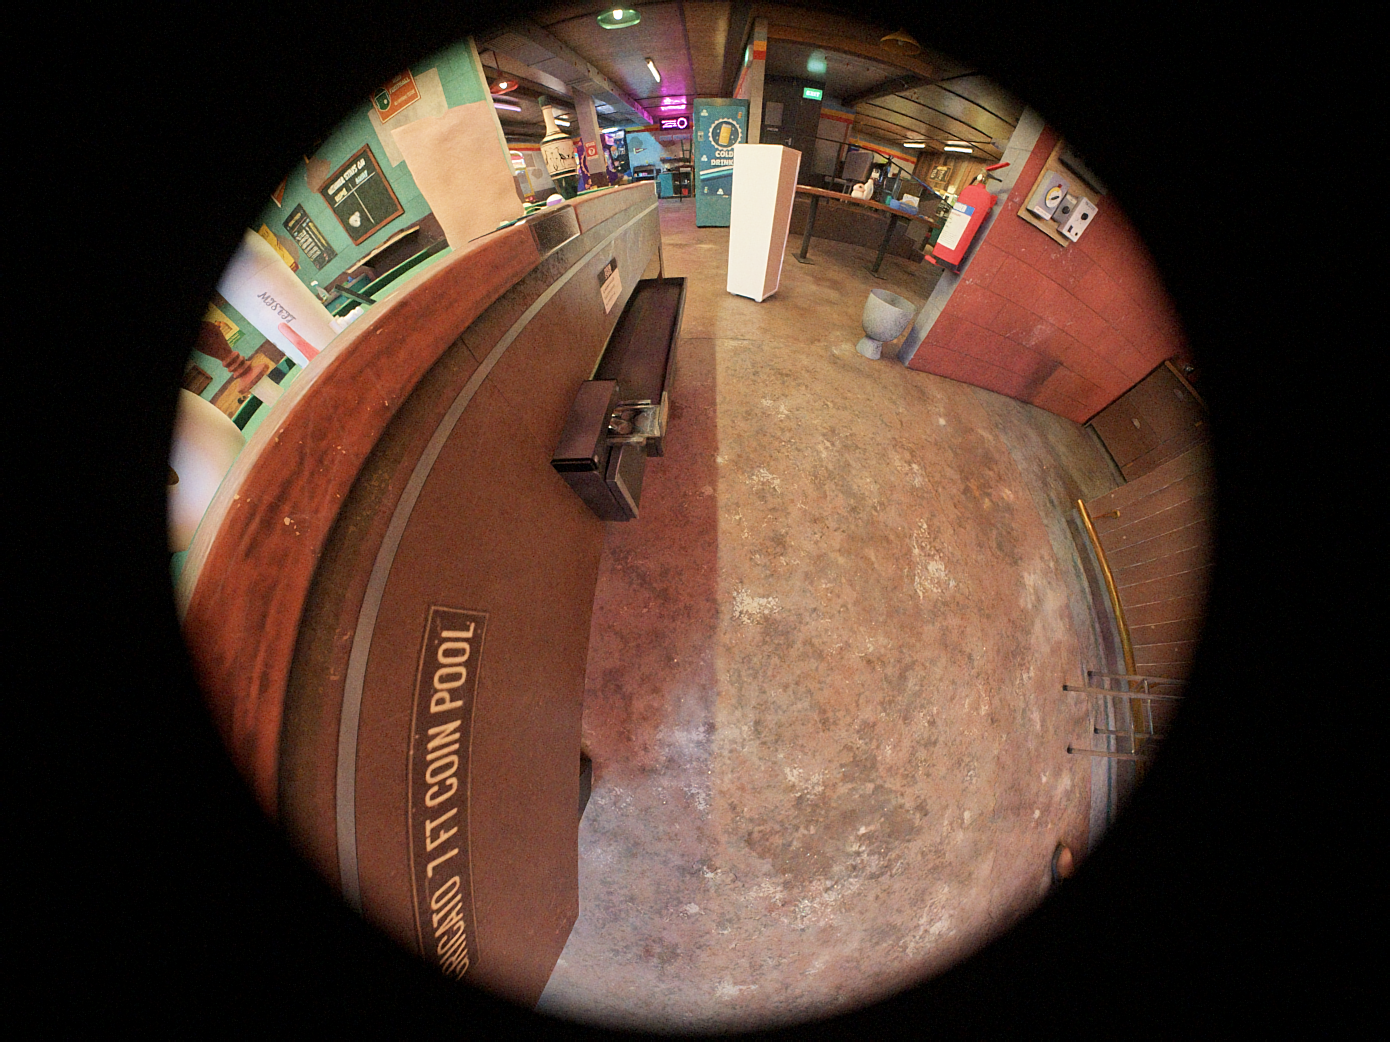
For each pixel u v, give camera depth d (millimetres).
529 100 1539
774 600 763
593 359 439
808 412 1094
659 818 493
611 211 352
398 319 95
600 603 773
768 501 908
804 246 2074
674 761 571
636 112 2859
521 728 234
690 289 1728
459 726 153
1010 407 1186
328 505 74
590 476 365
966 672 601
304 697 52
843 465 968
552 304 284
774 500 909
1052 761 369
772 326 1438
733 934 297
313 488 66
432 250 702
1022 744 440
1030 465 967
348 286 1132
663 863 425
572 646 389
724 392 1154
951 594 724
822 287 1808
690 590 786
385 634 111
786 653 694
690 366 1249
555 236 225
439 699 142
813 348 1330
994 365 1075
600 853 434
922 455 989
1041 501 864
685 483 948
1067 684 484
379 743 84
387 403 102
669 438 1041
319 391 62
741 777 545
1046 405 1175
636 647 716
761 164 825
